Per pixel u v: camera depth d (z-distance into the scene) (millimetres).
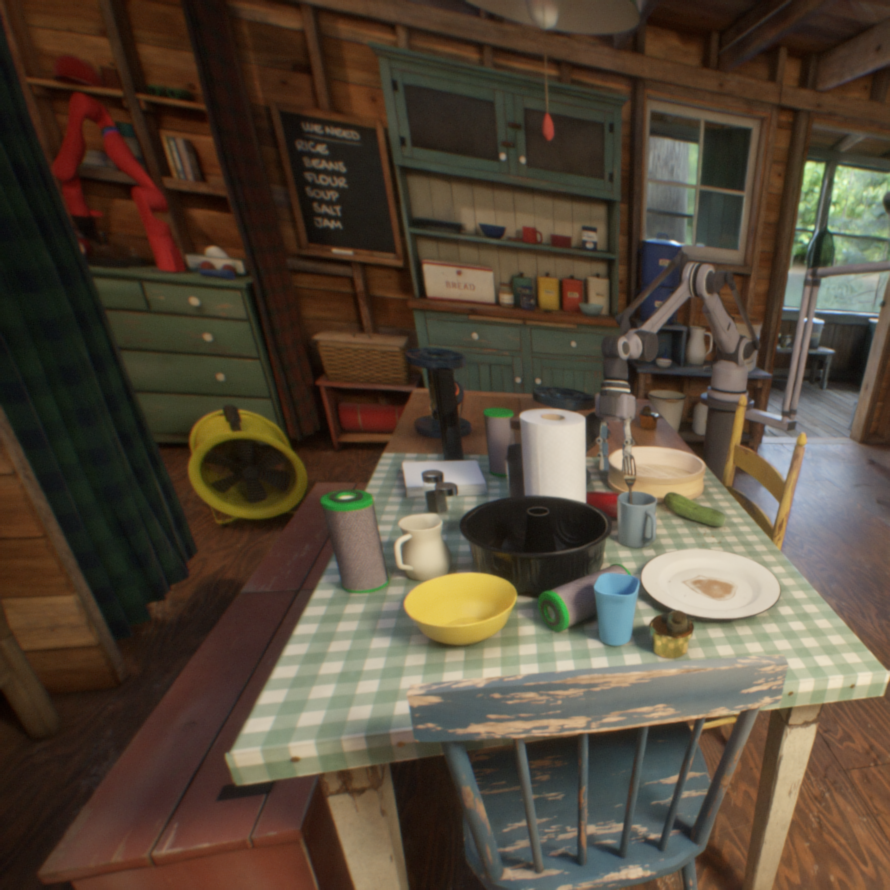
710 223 4736
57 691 1742
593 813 1009
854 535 3311
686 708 711
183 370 3172
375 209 3407
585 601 926
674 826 1003
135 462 1922
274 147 3310
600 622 889
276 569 1572
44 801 1454
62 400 1668
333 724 723
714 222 4700
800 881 1436
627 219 3893
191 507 2799
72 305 1713
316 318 3704
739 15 3184
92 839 901
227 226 3404
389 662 830
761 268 4269
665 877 1408
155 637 1992
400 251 3515
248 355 3211
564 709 663
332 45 3181
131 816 937
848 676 904
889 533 3384
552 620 917
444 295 3440
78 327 1711
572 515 1161
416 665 829
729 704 732
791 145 3925
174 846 901
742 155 4346
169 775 1004
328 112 3168
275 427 2877
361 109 3321
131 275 2942
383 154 3298
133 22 2967
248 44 3102
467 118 3105
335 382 3429
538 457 1138
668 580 1101
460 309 3324
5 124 1524
